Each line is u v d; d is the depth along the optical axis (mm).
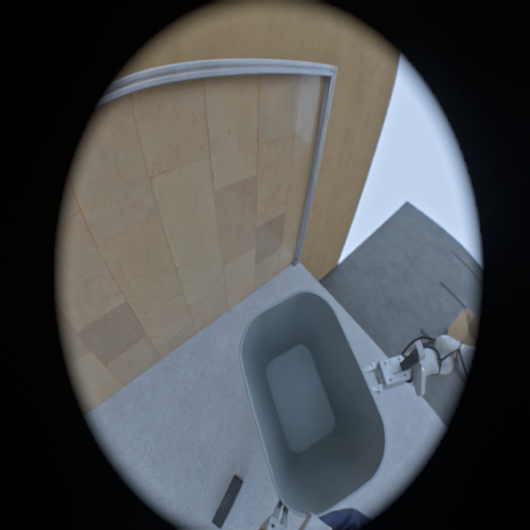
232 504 582
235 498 596
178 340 933
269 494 658
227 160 648
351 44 889
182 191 596
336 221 1862
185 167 565
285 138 767
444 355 549
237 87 543
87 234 457
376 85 1210
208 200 676
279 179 861
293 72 602
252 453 734
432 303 2304
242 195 767
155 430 740
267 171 792
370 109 1310
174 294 777
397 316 2160
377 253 2764
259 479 684
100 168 412
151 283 678
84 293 517
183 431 753
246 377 431
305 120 786
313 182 995
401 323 2108
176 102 461
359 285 2388
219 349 970
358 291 2332
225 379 891
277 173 835
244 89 560
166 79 397
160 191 549
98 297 557
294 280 1262
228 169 668
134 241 564
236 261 939
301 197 1040
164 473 657
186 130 514
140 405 785
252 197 807
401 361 551
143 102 410
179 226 648
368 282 2428
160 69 377
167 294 752
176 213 618
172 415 782
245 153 681
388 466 712
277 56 704
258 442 758
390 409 850
